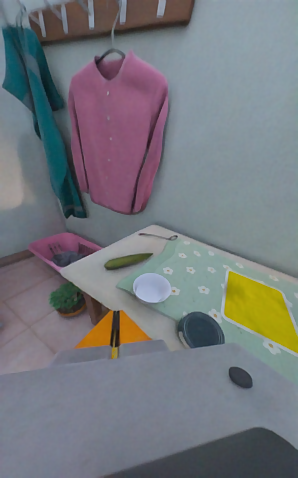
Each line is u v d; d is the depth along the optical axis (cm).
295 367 25.8
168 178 56.9
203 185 51.8
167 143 49.8
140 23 35.8
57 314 85.4
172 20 33.0
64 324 81.5
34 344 71.2
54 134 62.0
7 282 97.4
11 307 84.1
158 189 62.0
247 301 37.3
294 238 47.0
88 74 44.4
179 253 52.0
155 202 66.7
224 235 58.8
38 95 52.9
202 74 36.5
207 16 31.3
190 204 58.5
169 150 50.8
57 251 133.6
